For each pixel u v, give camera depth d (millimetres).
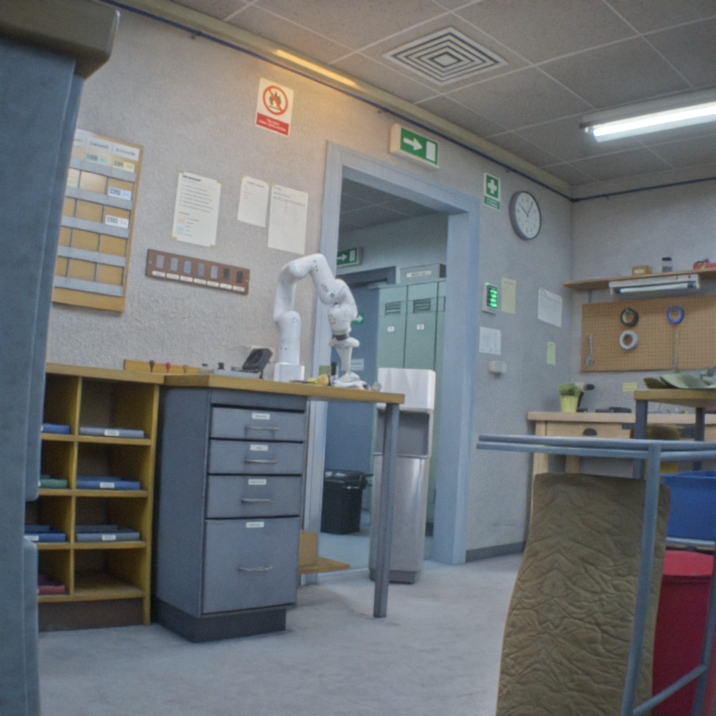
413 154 3888
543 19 2913
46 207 234
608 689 1169
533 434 4666
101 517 2701
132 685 1850
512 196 4586
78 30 235
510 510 4483
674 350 4377
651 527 1075
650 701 1116
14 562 222
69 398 2377
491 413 4365
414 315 5473
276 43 3301
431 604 3098
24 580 226
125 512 2608
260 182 3276
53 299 2585
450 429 4207
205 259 3076
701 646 1420
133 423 2616
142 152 2843
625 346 4605
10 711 215
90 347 2714
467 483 4179
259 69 3282
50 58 234
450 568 3956
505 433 4458
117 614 2390
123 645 2195
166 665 2057
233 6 2975
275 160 3337
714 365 4184
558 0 2744
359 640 2503
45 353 236
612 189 4862
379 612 2826
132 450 2604
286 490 2536
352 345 2927
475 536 4242
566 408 4519
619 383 4699
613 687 1170
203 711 1730
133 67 2841
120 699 1735
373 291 6690
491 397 4369
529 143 4370
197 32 2984
